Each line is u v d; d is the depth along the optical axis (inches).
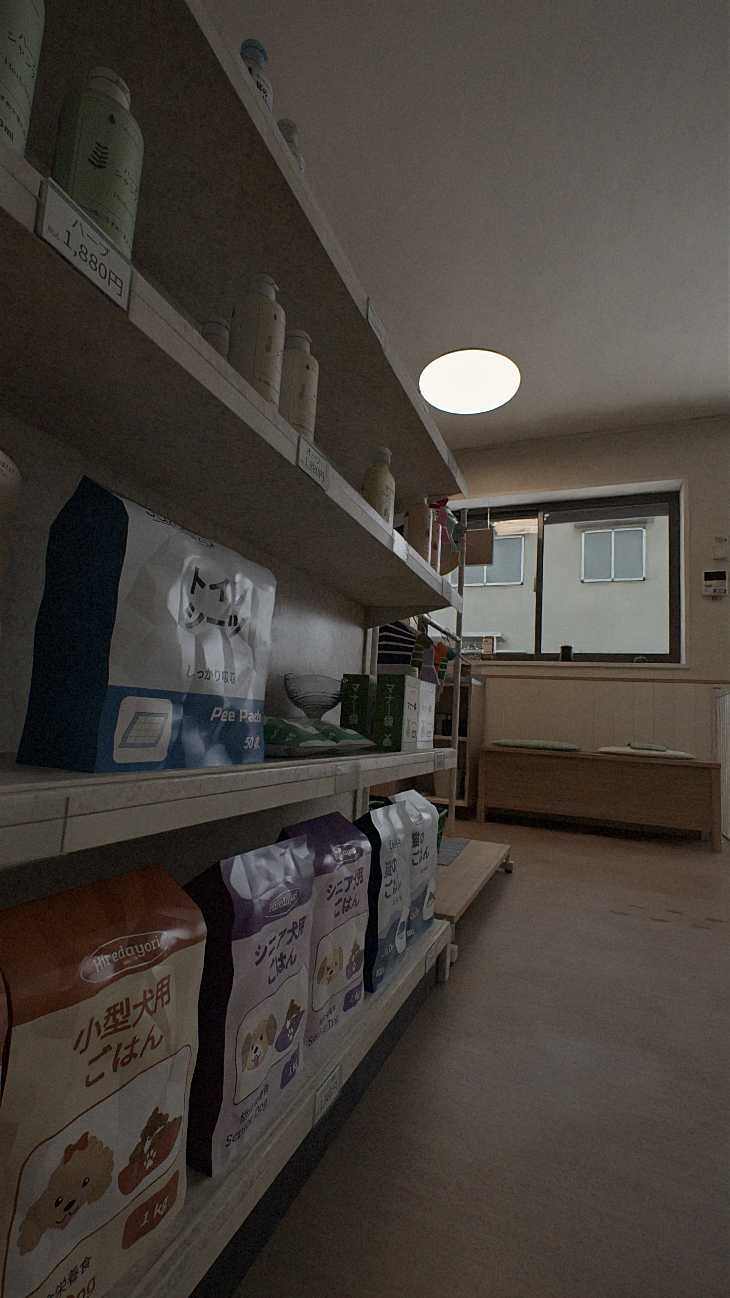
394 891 35.05
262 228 24.06
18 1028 13.09
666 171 74.61
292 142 24.33
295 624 40.11
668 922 63.19
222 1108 19.44
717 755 118.07
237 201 22.86
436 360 113.31
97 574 17.29
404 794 44.56
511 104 67.74
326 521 29.96
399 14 59.79
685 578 127.37
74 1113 14.17
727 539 124.69
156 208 23.41
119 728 16.53
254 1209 21.09
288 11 60.11
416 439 41.11
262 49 21.71
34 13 12.72
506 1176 25.88
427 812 43.89
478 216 82.85
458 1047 36.05
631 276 91.96
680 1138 29.04
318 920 26.90
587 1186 25.59
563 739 132.88
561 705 134.07
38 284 14.17
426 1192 24.73
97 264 13.12
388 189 79.51
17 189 11.38
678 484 133.52
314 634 42.80
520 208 81.17
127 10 16.81
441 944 43.02
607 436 138.61
